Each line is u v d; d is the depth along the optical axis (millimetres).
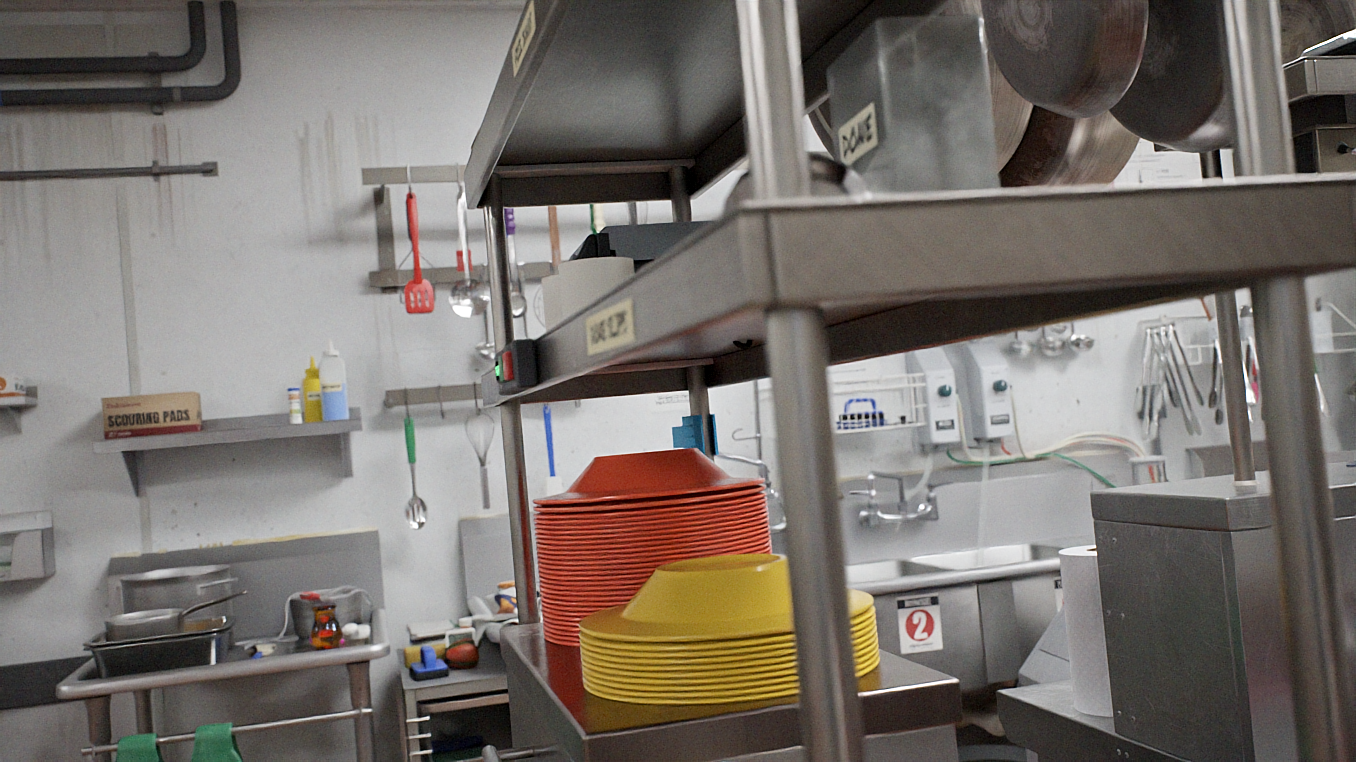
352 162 3841
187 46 3746
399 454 3822
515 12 3991
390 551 3799
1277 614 1455
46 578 3567
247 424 3719
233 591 3619
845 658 516
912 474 4210
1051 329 4316
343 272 3815
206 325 3712
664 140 1490
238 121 3768
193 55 3668
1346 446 4643
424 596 3815
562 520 1319
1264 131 581
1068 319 798
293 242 3785
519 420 1541
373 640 3157
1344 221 562
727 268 516
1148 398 4347
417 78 3904
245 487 3710
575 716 988
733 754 952
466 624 3438
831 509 518
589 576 1297
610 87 1238
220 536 3685
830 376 4169
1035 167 1596
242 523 3702
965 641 3427
